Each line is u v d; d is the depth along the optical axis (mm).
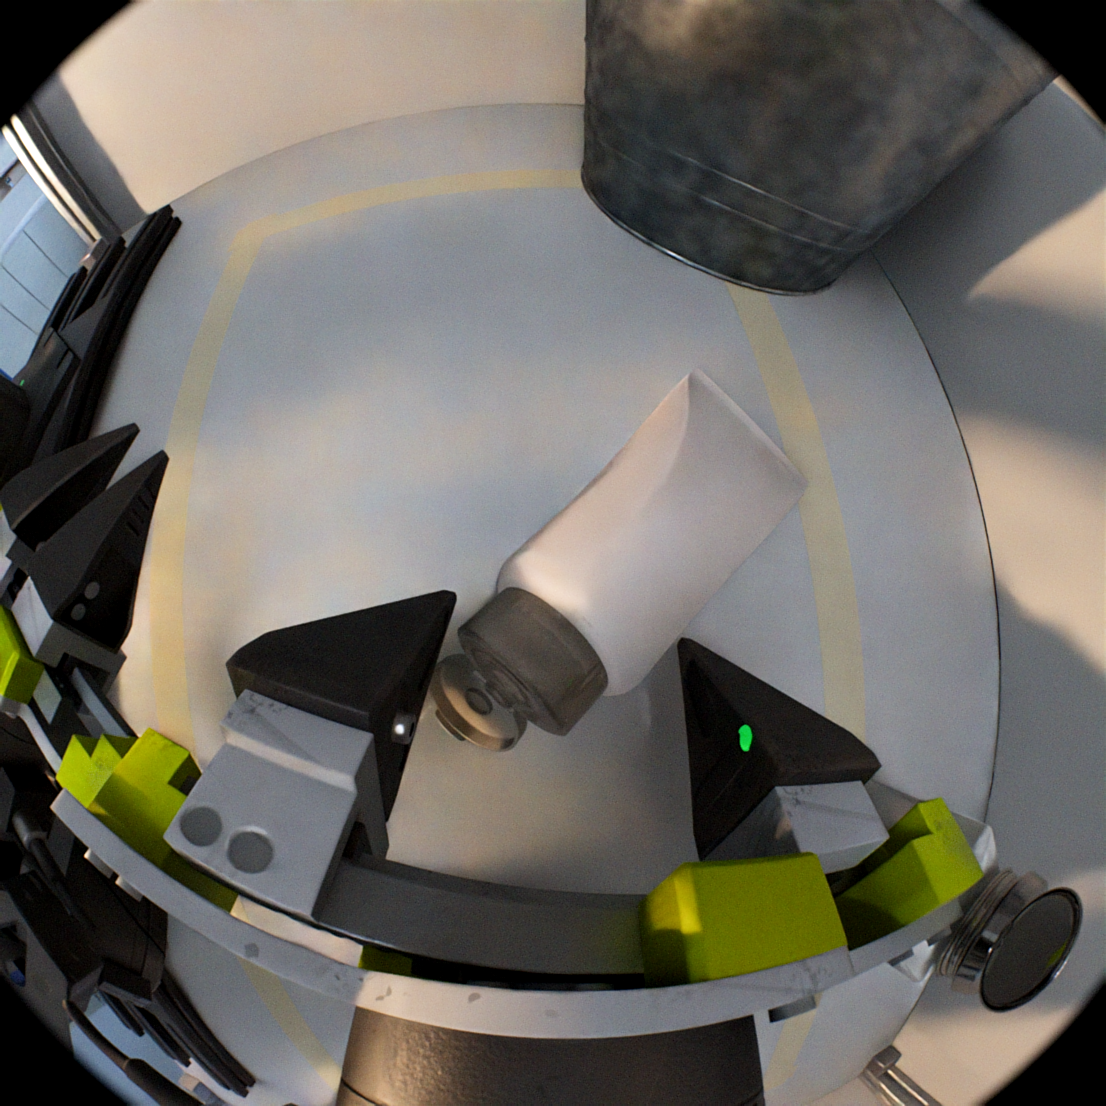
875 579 168
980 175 82
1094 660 86
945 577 173
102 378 152
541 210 193
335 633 68
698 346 181
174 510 148
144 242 149
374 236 183
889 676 160
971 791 152
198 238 181
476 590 154
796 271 172
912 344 205
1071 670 105
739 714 74
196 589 144
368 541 154
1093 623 91
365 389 165
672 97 97
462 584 154
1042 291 86
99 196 116
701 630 158
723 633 158
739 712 74
